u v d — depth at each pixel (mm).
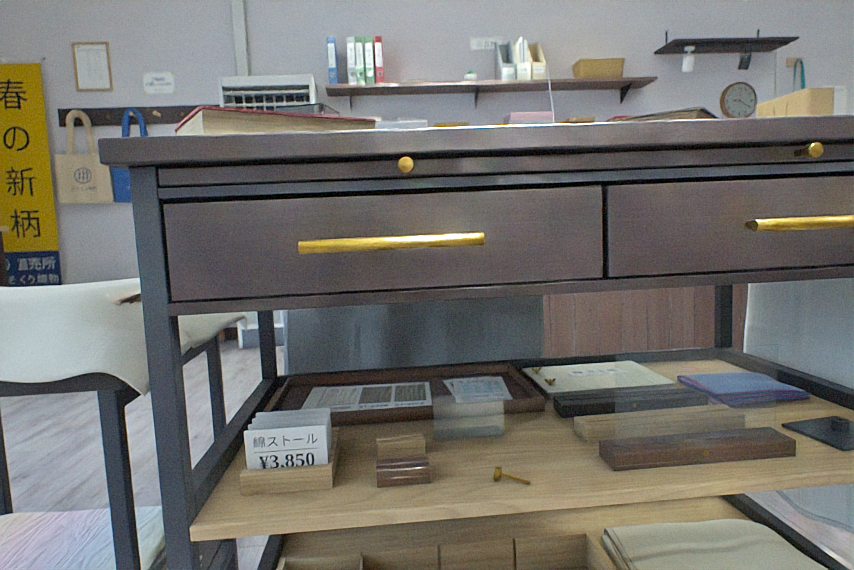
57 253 3906
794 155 576
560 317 2238
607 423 745
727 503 1115
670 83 4260
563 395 873
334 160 555
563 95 4200
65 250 4006
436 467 680
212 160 518
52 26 3857
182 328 789
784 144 593
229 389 2819
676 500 1136
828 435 710
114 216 4012
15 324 666
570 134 543
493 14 4100
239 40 3898
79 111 3833
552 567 920
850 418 777
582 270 574
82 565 788
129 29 3901
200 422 2336
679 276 585
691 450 653
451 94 4130
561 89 4153
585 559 924
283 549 1024
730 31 4261
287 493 630
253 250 544
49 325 654
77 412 2551
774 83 4329
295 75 3685
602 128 545
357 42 3799
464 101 4143
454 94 4132
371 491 625
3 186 3835
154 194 532
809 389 891
